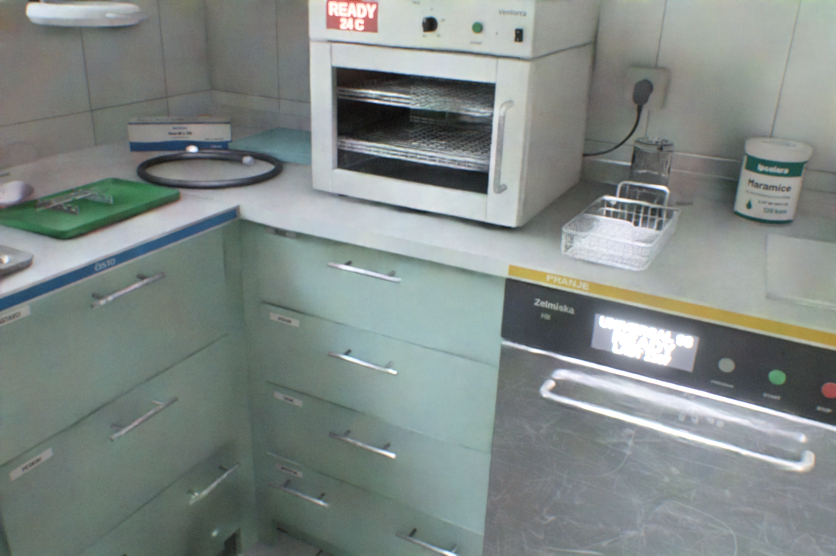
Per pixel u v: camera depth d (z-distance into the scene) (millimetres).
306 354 1565
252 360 1660
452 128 1688
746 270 1228
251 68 2081
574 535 1358
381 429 1536
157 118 1868
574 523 1349
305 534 1853
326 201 1497
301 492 1715
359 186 1450
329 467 1645
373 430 1547
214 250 1480
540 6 1197
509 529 1424
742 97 1534
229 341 1598
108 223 1315
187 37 2050
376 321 1450
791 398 1095
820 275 1194
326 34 1374
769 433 1128
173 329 1423
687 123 1600
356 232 1353
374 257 1402
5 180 1553
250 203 1467
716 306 1096
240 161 1732
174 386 1459
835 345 1037
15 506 1184
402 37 1306
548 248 1291
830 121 1476
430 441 1485
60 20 1219
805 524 1149
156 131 1810
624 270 1208
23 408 1159
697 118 1587
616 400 1229
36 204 1351
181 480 1537
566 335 1232
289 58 2013
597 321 1200
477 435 1427
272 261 1524
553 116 1383
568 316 1219
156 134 1812
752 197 1445
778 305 1101
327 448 1628
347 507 1661
